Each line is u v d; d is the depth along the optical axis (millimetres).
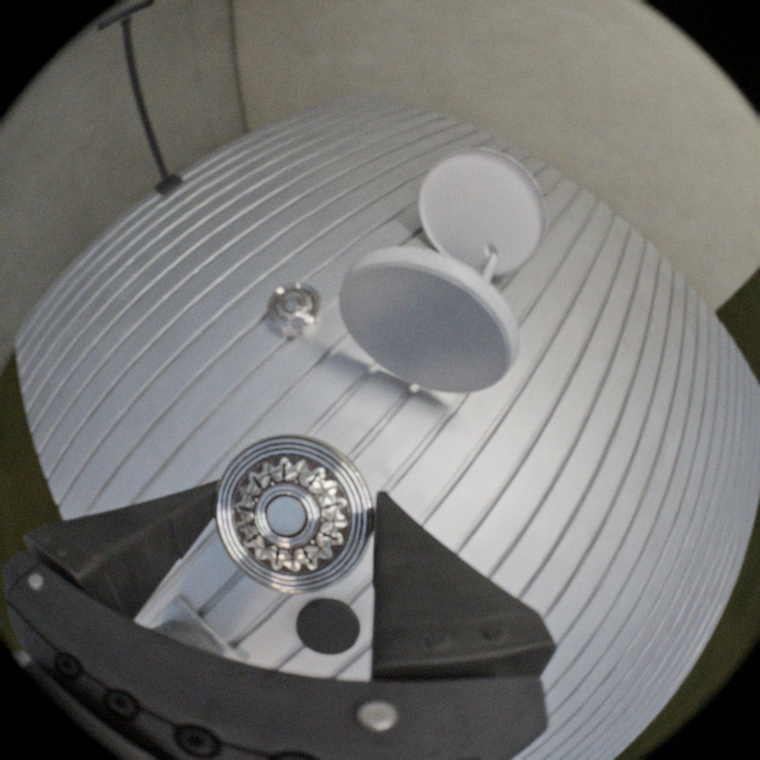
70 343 419
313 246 512
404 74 892
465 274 249
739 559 309
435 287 264
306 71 1092
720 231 516
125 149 1124
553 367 455
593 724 209
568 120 685
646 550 348
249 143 658
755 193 290
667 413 440
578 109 626
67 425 364
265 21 835
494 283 506
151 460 365
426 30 660
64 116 560
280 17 793
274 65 1127
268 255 501
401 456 394
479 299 253
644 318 517
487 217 441
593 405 443
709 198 481
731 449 423
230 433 390
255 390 414
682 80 242
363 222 540
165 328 442
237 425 394
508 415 422
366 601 325
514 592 333
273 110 1451
